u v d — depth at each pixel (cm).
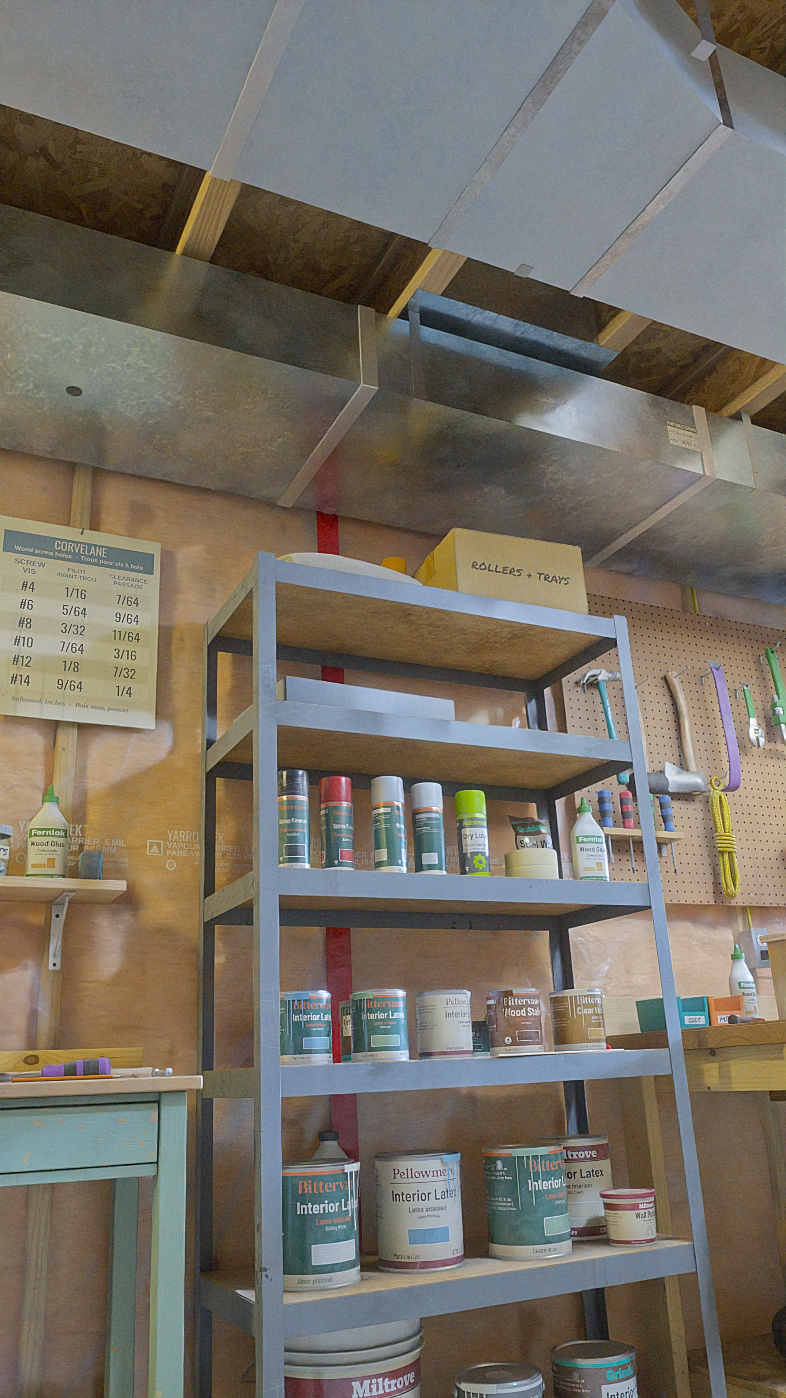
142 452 234.1
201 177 211.0
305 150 159.5
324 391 216.6
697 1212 200.2
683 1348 218.8
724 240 181.1
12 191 220.5
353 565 220.7
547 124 157.1
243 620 231.1
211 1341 190.2
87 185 220.1
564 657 261.0
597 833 228.2
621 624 243.1
